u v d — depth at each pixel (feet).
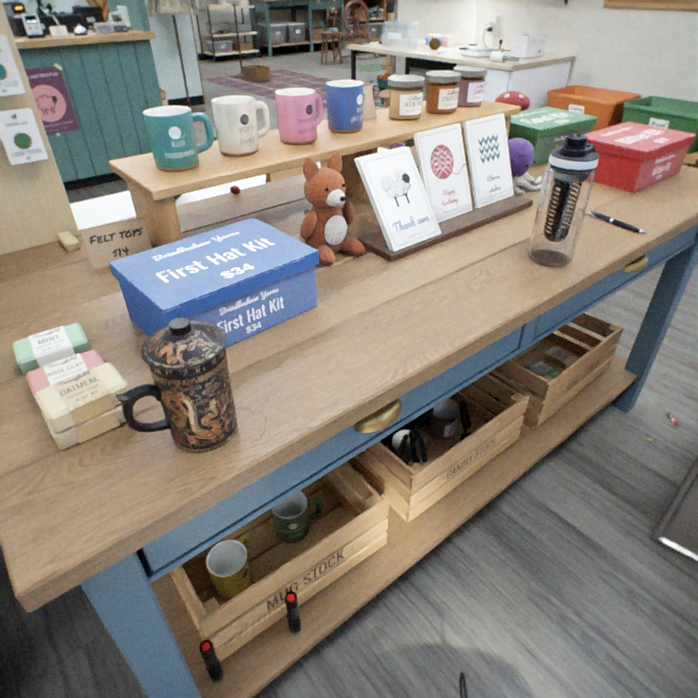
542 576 4.152
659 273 8.298
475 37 13.014
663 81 10.191
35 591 1.480
